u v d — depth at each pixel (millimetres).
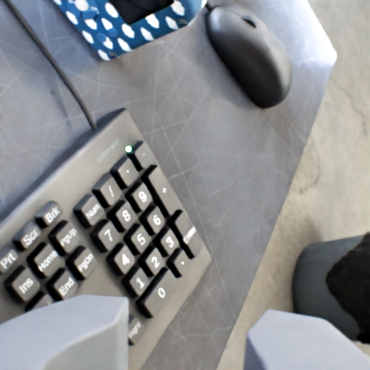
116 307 124
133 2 316
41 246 287
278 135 521
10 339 95
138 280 337
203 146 435
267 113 512
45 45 334
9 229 276
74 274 306
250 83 477
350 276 2117
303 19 602
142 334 343
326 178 2700
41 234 292
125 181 336
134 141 354
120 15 328
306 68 586
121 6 322
